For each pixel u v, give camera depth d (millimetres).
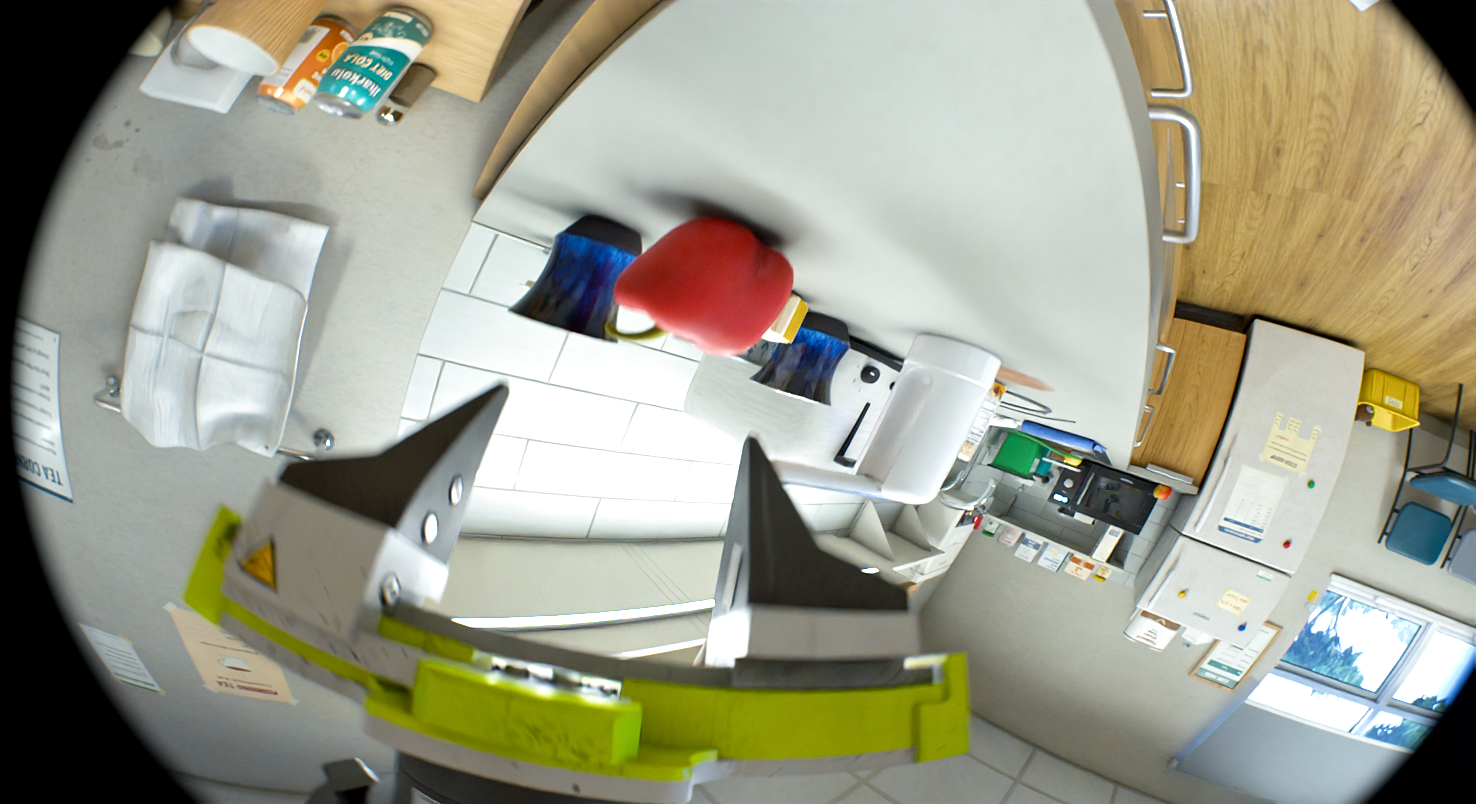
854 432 522
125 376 123
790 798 1030
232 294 214
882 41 55
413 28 169
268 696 274
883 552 1179
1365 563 716
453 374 487
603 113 109
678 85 86
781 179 133
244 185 213
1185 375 1315
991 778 1219
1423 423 612
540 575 545
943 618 2170
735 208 178
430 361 461
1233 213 753
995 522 2044
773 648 71
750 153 119
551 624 440
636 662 73
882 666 82
